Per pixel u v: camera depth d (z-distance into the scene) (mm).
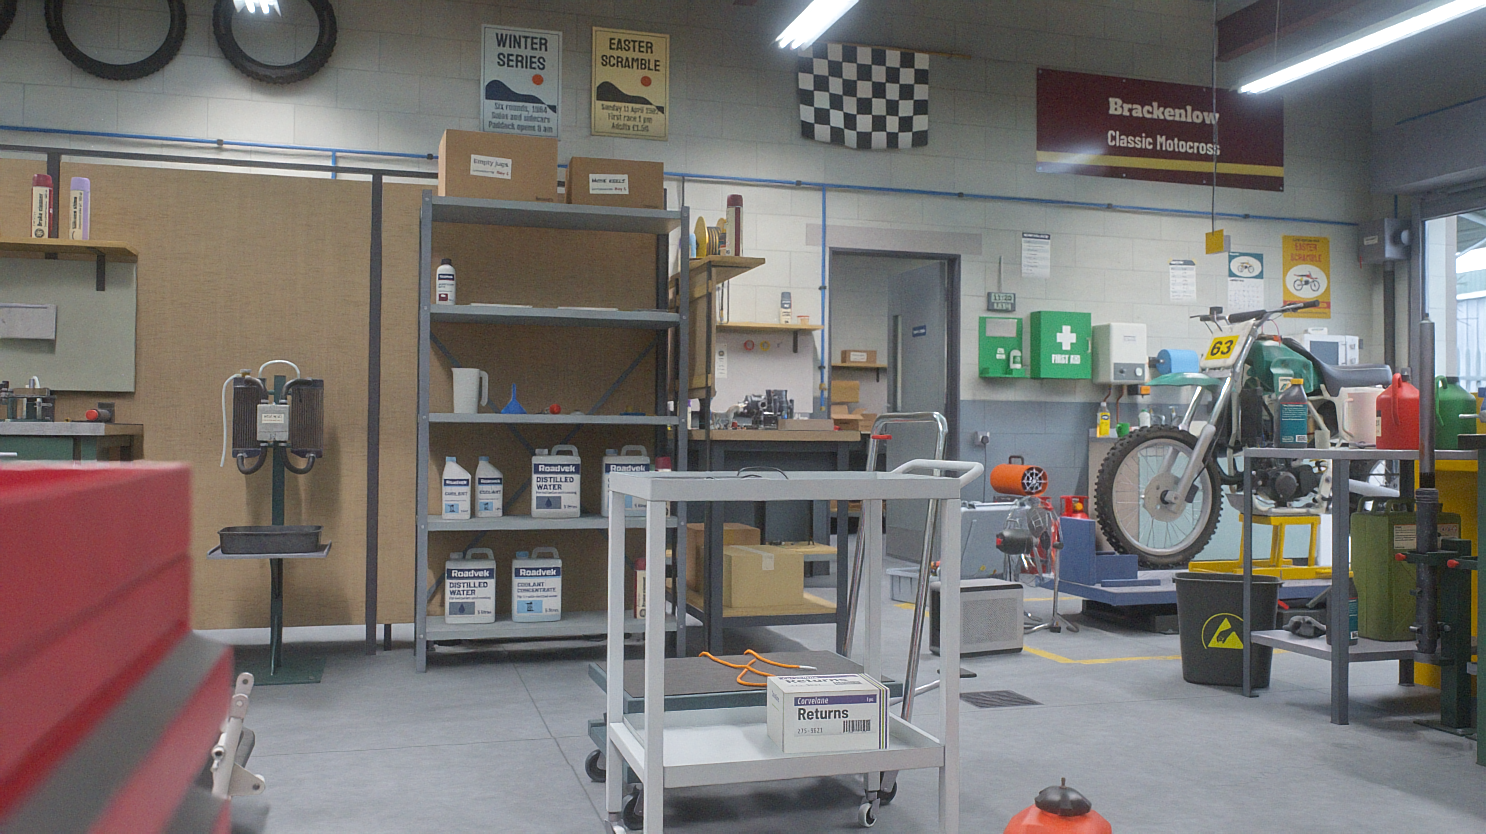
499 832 2634
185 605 594
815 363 7523
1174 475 5725
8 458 3783
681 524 4646
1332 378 5930
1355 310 8726
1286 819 2764
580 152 7117
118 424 4057
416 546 4734
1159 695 4094
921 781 3054
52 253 4396
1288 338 5958
